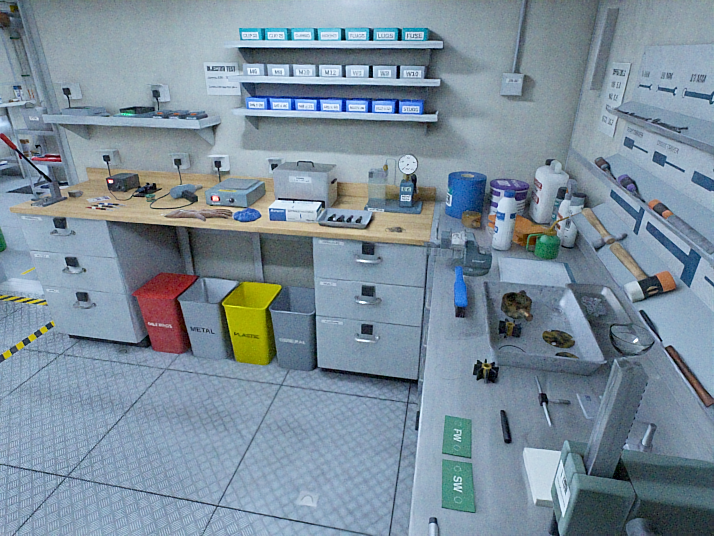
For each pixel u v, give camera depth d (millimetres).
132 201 2490
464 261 1697
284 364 2579
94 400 2348
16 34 6579
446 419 1018
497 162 2384
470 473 888
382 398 2376
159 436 2131
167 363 2630
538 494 827
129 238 2516
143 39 2462
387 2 2164
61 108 2735
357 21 2224
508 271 1714
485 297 1523
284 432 2159
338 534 1703
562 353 1239
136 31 2451
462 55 2199
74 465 1979
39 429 2165
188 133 2647
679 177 1161
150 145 2728
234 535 1697
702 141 952
